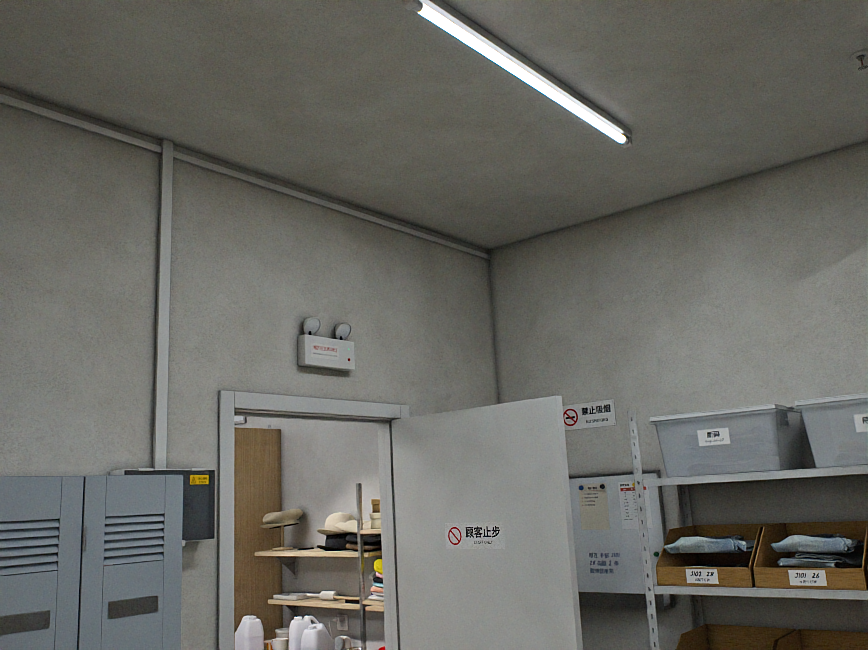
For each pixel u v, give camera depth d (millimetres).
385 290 3629
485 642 3010
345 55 2370
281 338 3110
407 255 3795
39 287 2415
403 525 3369
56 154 2532
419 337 3754
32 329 2376
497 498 3060
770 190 3390
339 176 3246
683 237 3616
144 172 2770
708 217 3553
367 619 4536
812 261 3241
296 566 4971
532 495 2955
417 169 3219
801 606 3092
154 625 2039
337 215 3476
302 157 3050
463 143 3004
